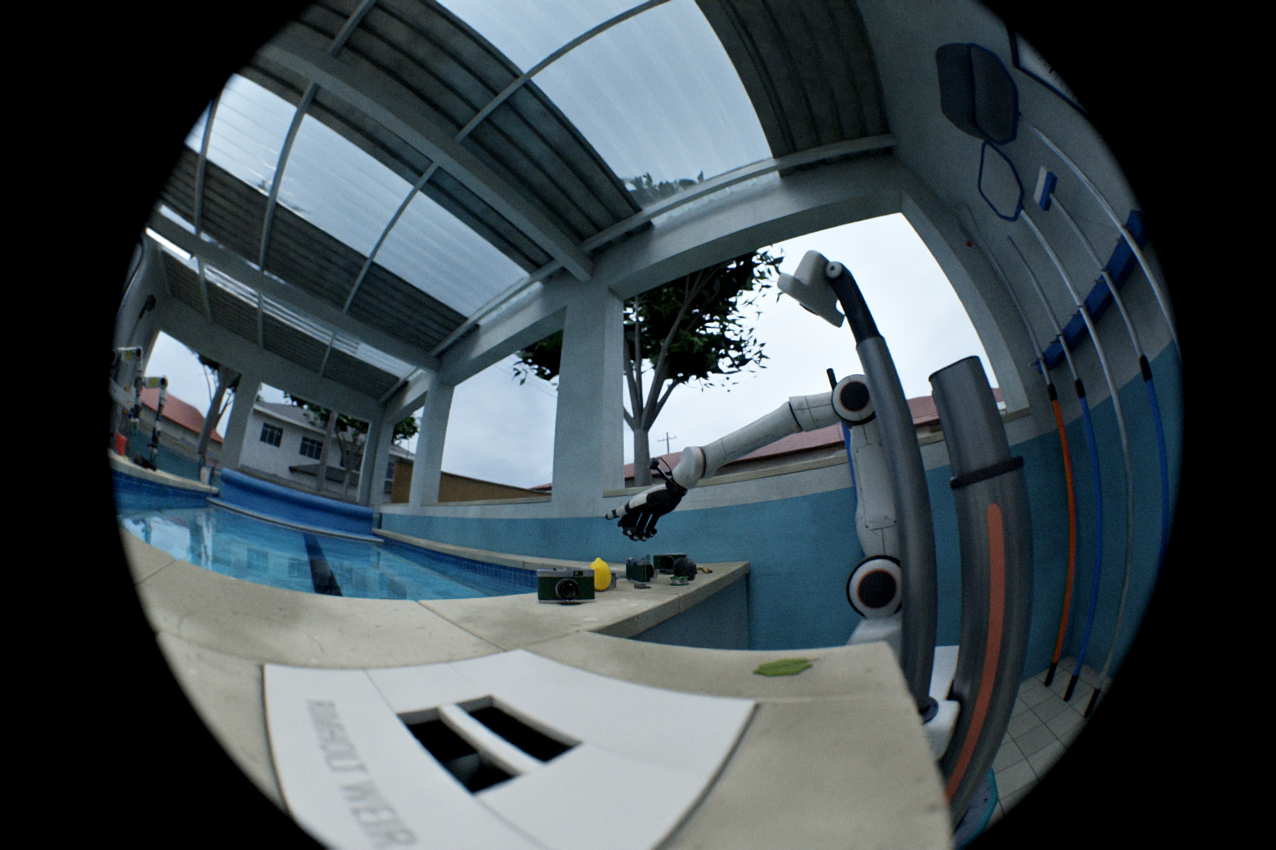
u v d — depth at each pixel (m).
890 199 1.366
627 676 0.233
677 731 0.140
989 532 0.238
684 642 0.665
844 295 0.439
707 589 0.784
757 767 0.091
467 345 3.310
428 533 2.672
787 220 1.689
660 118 1.436
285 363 3.100
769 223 1.728
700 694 0.195
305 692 0.070
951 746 0.133
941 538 0.852
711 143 1.587
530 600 0.558
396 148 1.240
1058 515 0.520
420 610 0.360
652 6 0.658
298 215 1.327
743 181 1.749
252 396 2.489
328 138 0.879
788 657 0.236
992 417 0.271
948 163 0.827
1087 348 0.363
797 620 1.052
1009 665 0.135
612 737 0.134
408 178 1.501
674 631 0.638
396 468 4.892
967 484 0.282
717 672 0.230
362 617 0.254
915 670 0.225
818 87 1.052
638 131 1.525
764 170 1.647
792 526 1.197
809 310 0.507
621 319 2.354
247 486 1.656
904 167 1.265
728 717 0.151
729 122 1.426
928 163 1.004
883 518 0.445
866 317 0.404
